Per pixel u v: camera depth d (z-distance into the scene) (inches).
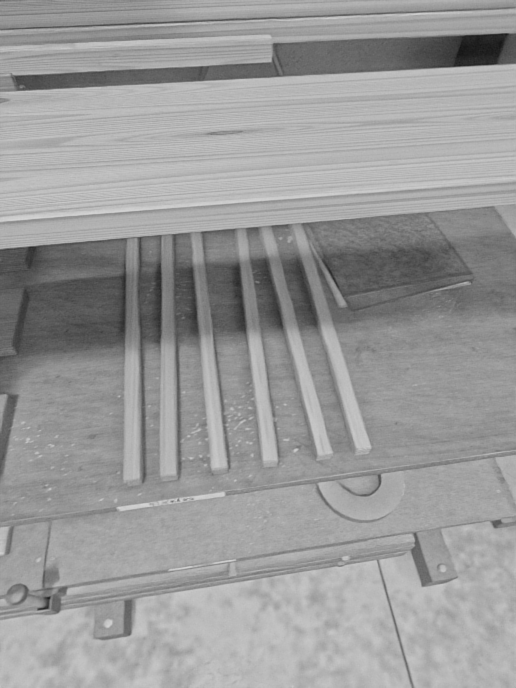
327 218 10.12
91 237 9.61
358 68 35.85
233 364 25.91
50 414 23.88
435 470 38.50
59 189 9.55
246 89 12.37
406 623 51.21
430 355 26.43
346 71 35.90
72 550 34.42
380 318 28.10
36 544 34.65
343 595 52.84
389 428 23.59
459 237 32.79
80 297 28.90
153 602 52.21
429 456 22.68
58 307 28.37
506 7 16.28
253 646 49.77
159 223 9.57
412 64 36.21
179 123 11.24
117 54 14.40
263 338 27.06
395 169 10.12
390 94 12.28
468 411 24.24
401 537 45.95
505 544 56.38
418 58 35.90
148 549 34.52
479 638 50.42
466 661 49.14
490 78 12.93
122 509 21.45
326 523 35.80
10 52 13.94
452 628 50.96
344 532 35.40
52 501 21.16
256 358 25.22
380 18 15.98
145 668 48.50
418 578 53.98
